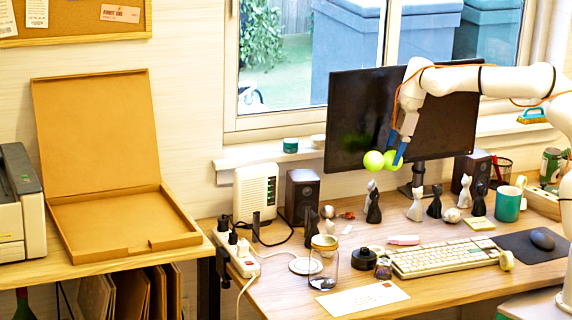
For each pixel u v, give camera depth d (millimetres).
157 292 2426
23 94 2479
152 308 2504
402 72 2683
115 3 2479
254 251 2514
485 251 2644
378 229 2799
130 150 2568
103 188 2538
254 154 2836
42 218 2167
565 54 3202
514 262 2627
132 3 2498
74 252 2190
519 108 3338
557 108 2303
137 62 2577
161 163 2723
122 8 2491
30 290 2701
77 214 2443
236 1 2723
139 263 2226
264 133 2943
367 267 2540
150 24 2534
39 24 2413
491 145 3202
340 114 2650
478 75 2497
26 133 2522
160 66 2609
